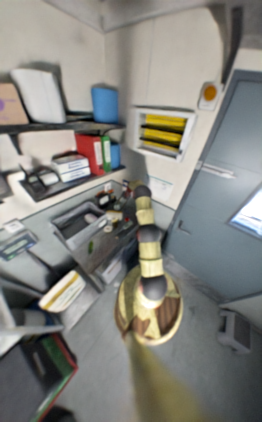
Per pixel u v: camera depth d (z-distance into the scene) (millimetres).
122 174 1208
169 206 1046
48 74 402
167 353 1017
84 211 1158
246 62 378
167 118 667
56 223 947
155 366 102
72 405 715
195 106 571
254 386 821
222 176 671
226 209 754
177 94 587
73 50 552
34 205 798
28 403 433
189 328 1179
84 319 1163
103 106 690
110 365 925
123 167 1060
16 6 324
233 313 1148
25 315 814
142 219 503
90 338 1053
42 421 632
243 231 750
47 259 1112
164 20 433
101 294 1363
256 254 770
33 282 1083
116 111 747
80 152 838
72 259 1450
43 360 643
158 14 418
